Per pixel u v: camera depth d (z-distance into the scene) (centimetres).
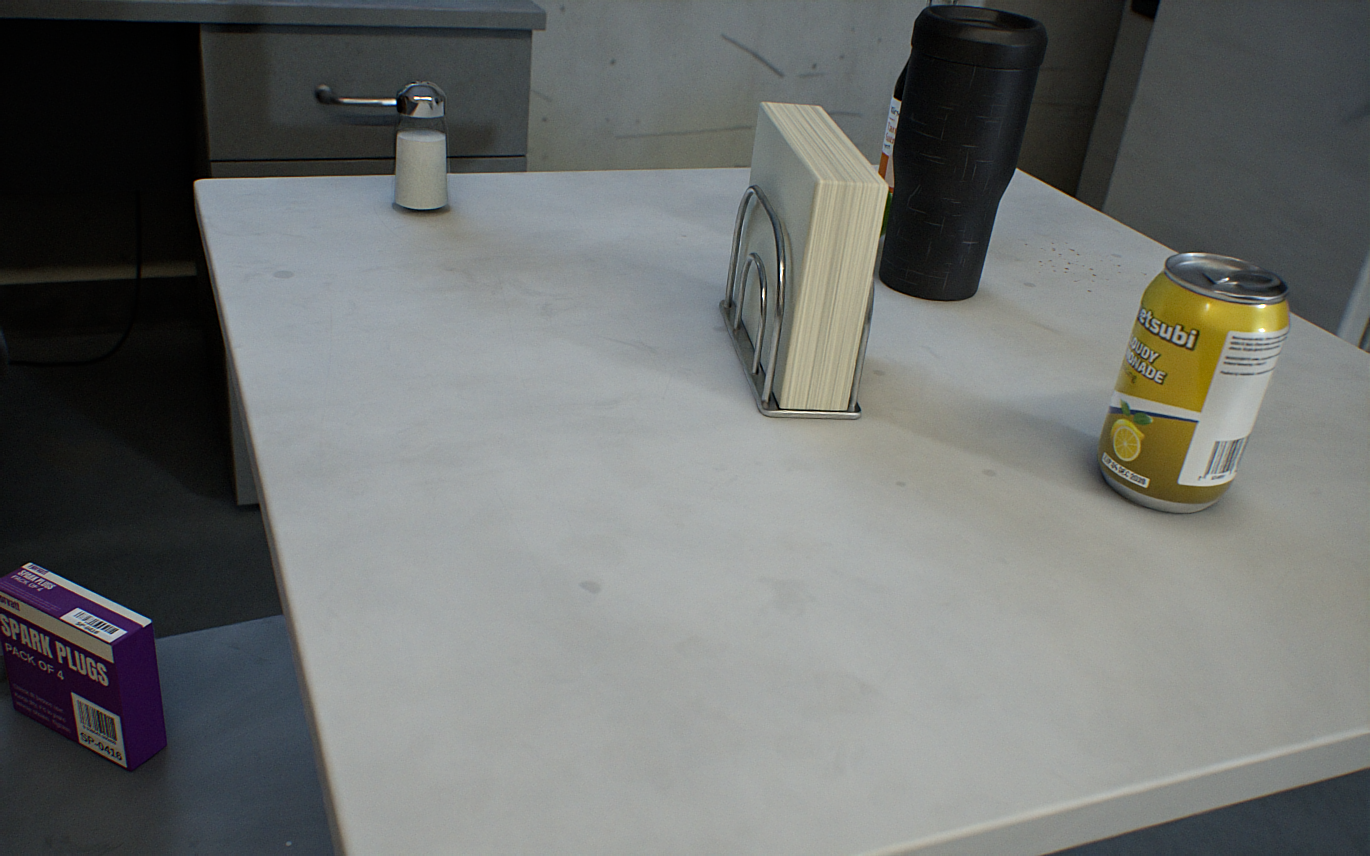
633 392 67.6
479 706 44.9
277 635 91.5
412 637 47.9
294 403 62.8
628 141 253.1
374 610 49.1
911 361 74.8
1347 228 191.5
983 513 60.1
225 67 152.6
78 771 78.3
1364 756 49.7
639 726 44.8
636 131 252.7
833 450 64.2
